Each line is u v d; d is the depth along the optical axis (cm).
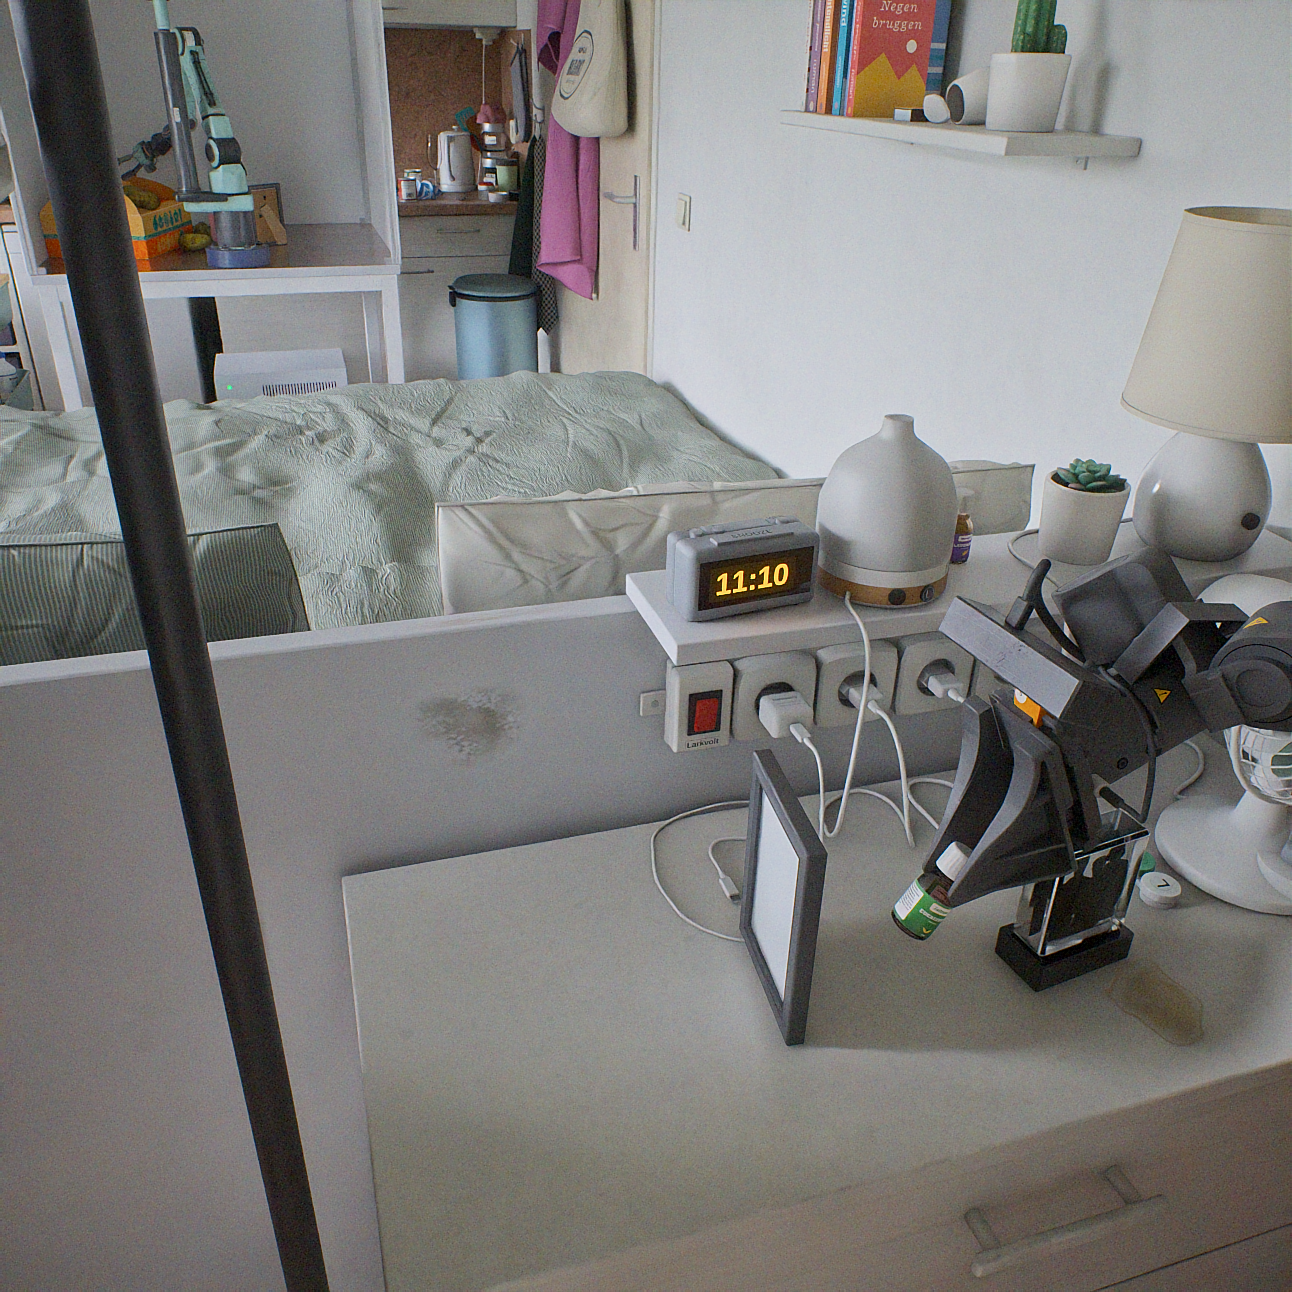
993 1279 84.2
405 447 237.6
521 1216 69.1
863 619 90.8
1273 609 65.8
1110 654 68.8
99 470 220.8
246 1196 114.5
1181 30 117.4
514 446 233.4
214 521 194.3
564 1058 80.2
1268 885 95.7
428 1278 65.5
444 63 440.3
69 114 37.7
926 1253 79.3
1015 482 113.8
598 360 352.9
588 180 323.6
